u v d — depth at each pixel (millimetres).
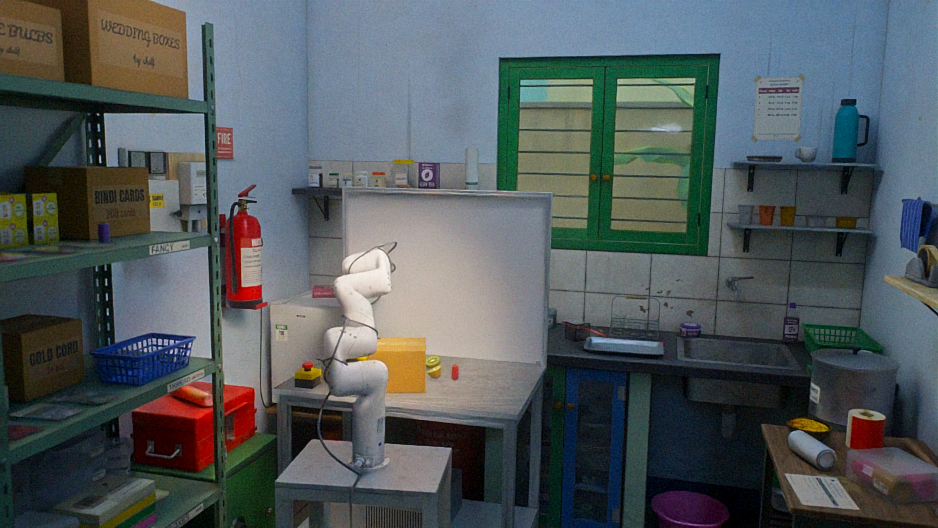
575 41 3352
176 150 2764
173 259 2781
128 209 2155
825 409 2456
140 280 2612
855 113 2978
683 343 3166
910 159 2636
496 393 2519
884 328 2833
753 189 3233
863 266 3156
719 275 3316
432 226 2937
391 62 3592
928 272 2120
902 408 2576
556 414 2989
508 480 2370
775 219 3224
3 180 2052
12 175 2080
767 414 3337
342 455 2234
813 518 1842
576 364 2909
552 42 3379
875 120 3074
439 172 3506
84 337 2372
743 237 3269
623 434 2928
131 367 2013
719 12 3179
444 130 3566
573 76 3403
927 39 2526
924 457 2125
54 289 2245
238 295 3009
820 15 3078
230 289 3016
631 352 2929
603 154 3412
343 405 2486
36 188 2057
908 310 2569
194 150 2869
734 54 3184
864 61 3057
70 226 2038
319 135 3741
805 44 3107
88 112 2299
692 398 2938
